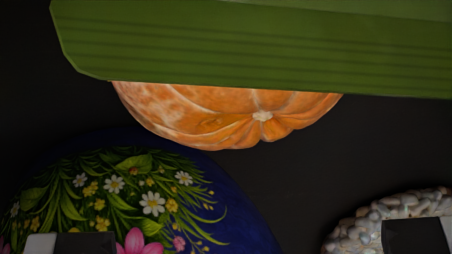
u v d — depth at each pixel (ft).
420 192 1.780
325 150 1.628
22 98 1.342
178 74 0.565
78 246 0.728
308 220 1.791
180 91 1.028
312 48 0.619
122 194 1.320
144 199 1.316
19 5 1.210
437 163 1.751
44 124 1.395
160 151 1.384
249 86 0.582
